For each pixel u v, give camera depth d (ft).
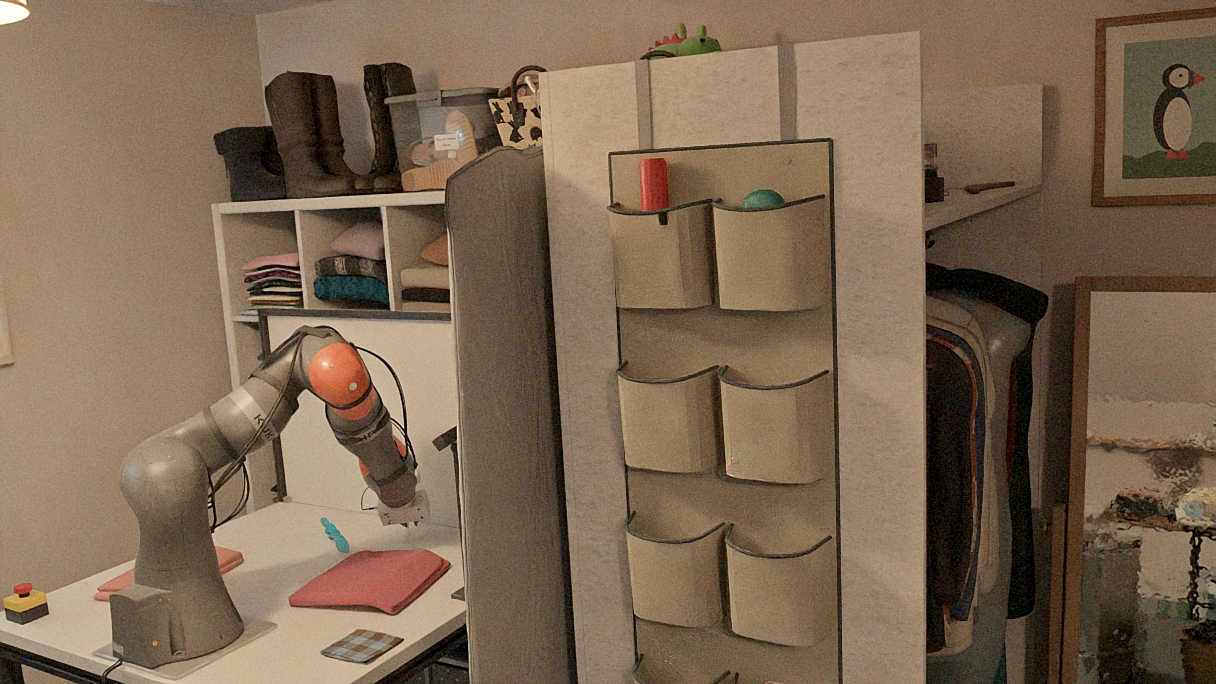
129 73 10.719
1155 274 7.992
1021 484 8.301
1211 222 7.743
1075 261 8.263
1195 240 7.816
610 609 5.538
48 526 10.087
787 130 4.610
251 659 6.932
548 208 5.300
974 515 6.232
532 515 5.551
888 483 4.665
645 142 4.962
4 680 7.794
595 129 5.090
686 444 4.905
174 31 11.184
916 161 4.365
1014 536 8.390
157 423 11.166
